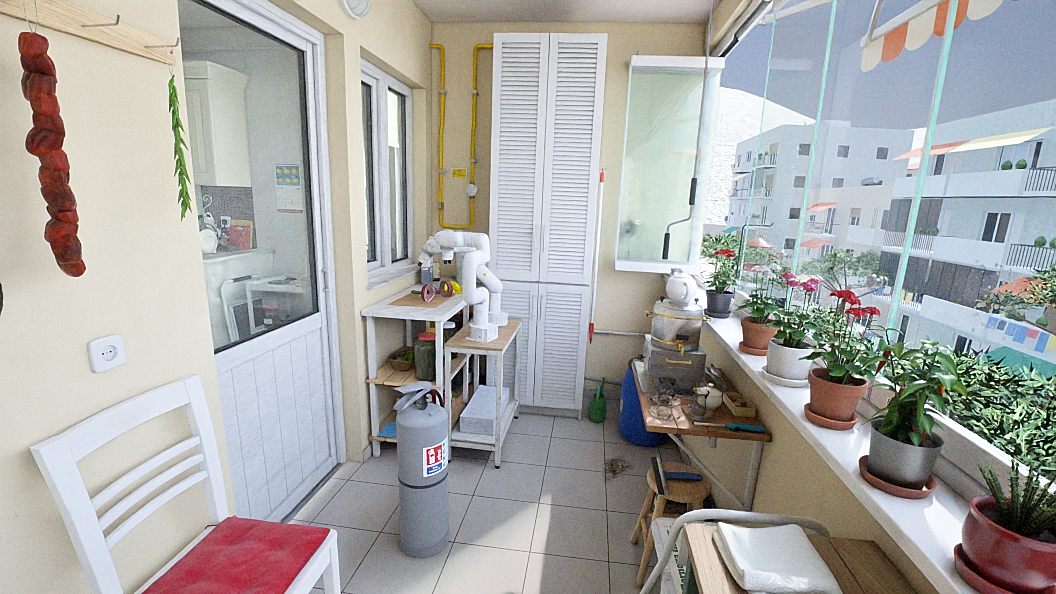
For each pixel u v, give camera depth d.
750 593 0.777
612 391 3.482
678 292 1.809
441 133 3.146
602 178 2.952
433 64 3.120
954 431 0.818
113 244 1.097
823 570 0.806
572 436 2.922
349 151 2.163
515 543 1.983
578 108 2.685
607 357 3.435
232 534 1.294
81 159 1.007
